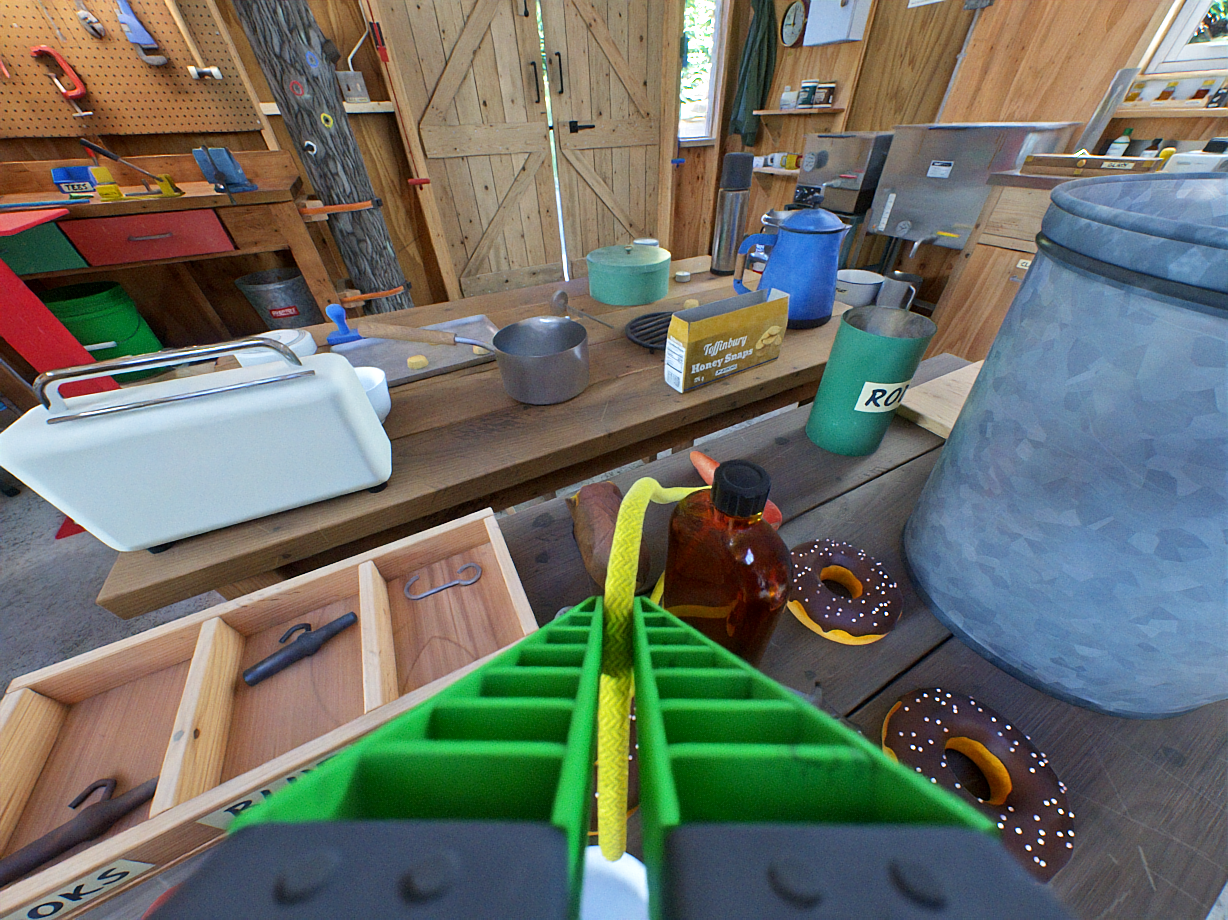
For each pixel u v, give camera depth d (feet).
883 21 7.042
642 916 0.765
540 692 0.265
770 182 9.496
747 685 0.266
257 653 1.201
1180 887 0.822
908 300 6.261
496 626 1.246
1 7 4.800
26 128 5.309
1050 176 4.404
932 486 1.271
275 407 1.255
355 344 2.614
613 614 0.411
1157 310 0.665
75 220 4.635
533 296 3.342
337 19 6.172
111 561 4.455
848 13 6.809
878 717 1.062
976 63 6.213
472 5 6.761
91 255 4.828
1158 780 0.951
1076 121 5.550
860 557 1.280
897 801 0.175
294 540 1.457
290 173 6.613
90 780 0.977
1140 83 4.679
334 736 0.915
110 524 1.257
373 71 6.633
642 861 0.868
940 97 6.701
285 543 1.448
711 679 0.266
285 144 6.632
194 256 5.265
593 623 0.358
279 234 5.518
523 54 7.388
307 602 1.270
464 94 7.320
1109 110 4.404
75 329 5.646
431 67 6.940
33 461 1.095
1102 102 4.504
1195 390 0.651
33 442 1.085
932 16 6.478
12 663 3.625
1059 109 5.647
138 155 6.023
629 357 2.458
